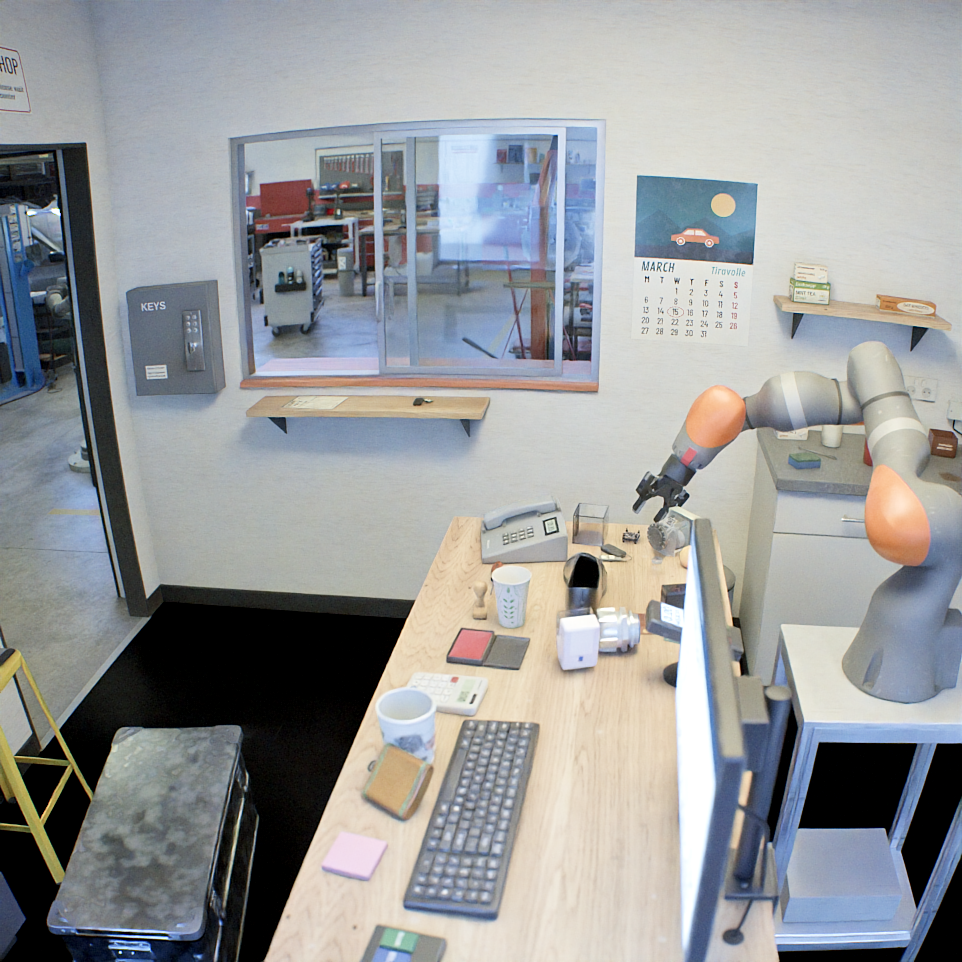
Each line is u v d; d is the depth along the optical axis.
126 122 2.823
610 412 3.271
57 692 3.138
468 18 2.615
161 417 3.402
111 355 3.178
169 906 1.840
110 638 3.515
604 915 1.171
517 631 1.835
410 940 1.087
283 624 3.670
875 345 1.877
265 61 2.709
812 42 2.561
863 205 2.820
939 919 2.265
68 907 1.788
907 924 2.082
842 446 3.078
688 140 2.777
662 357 3.157
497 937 1.131
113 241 3.050
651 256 2.985
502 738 1.486
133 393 3.359
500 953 1.106
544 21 2.607
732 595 3.339
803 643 2.001
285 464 3.465
